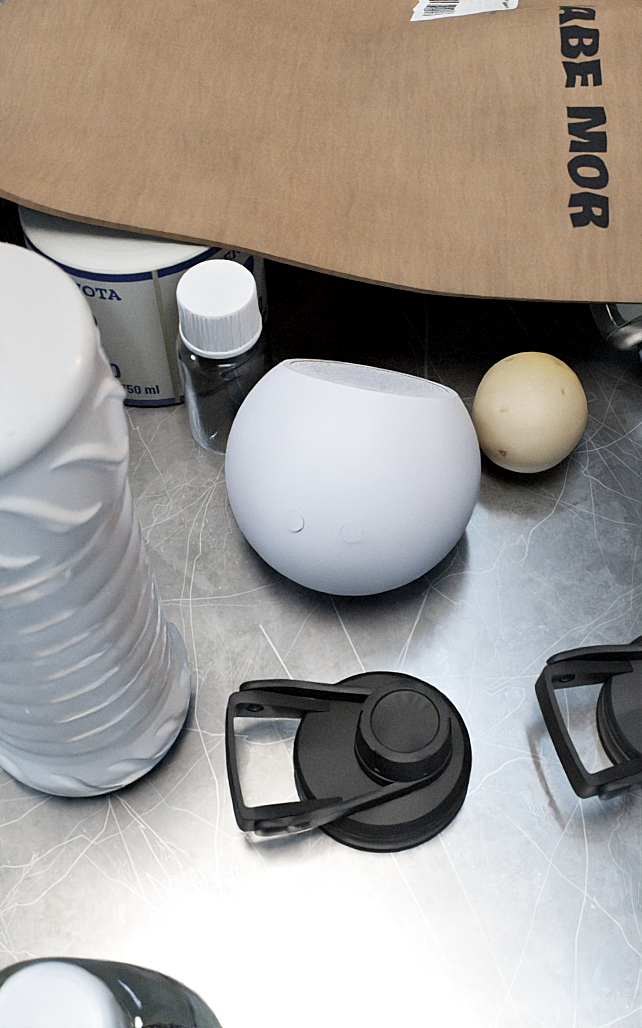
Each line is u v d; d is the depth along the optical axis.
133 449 0.567
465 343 0.596
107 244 0.505
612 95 0.530
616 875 0.479
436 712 0.462
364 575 0.493
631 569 0.540
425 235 0.527
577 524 0.550
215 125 0.533
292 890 0.476
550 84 0.533
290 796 0.493
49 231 0.509
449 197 0.532
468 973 0.461
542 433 0.528
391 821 0.466
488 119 0.538
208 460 0.564
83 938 0.466
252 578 0.537
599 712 0.501
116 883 0.476
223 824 0.488
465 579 0.537
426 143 0.539
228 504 0.554
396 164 0.537
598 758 0.501
